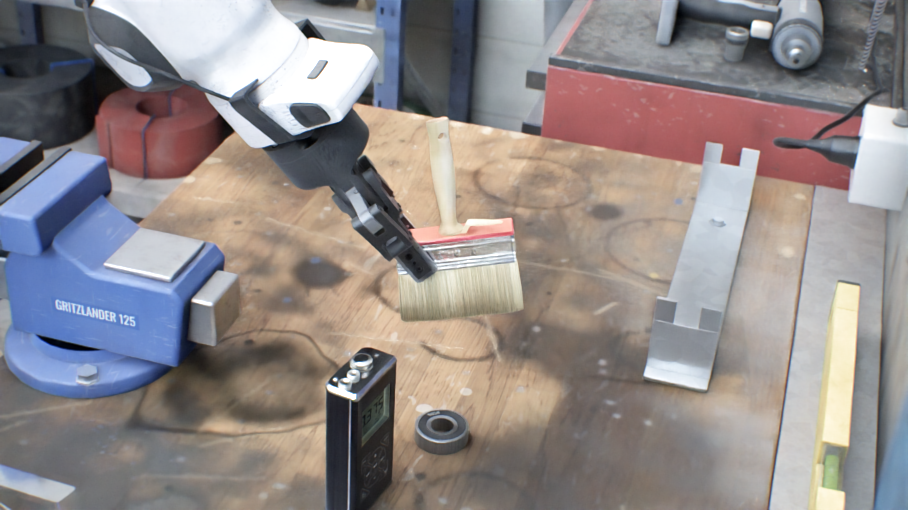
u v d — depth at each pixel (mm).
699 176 1617
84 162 1210
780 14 1735
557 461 1145
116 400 1186
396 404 1202
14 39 3647
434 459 1140
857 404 1238
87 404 1179
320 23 2671
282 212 1489
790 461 1162
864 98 1650
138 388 1202
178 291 1145
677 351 1246
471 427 1179
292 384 1219
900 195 1387
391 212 1075
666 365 1257
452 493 1104
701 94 1654
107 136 3064
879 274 1441
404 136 1668
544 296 1369
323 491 1097
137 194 3013
